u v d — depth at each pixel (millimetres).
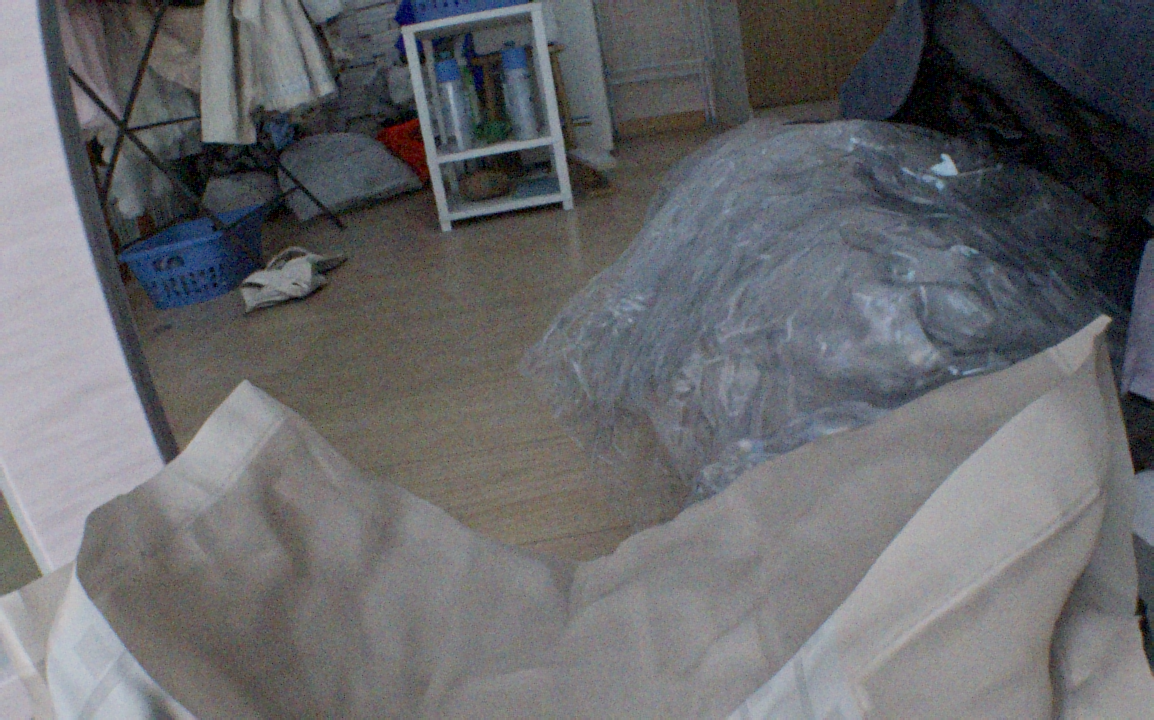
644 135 3554
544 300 1304
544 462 781
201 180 3230
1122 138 526
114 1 1814
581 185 2329
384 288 1564
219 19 1690
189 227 2065
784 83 3128
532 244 1720
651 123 3700
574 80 2898
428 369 1082
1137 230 638
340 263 1883
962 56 535
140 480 391
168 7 1953
